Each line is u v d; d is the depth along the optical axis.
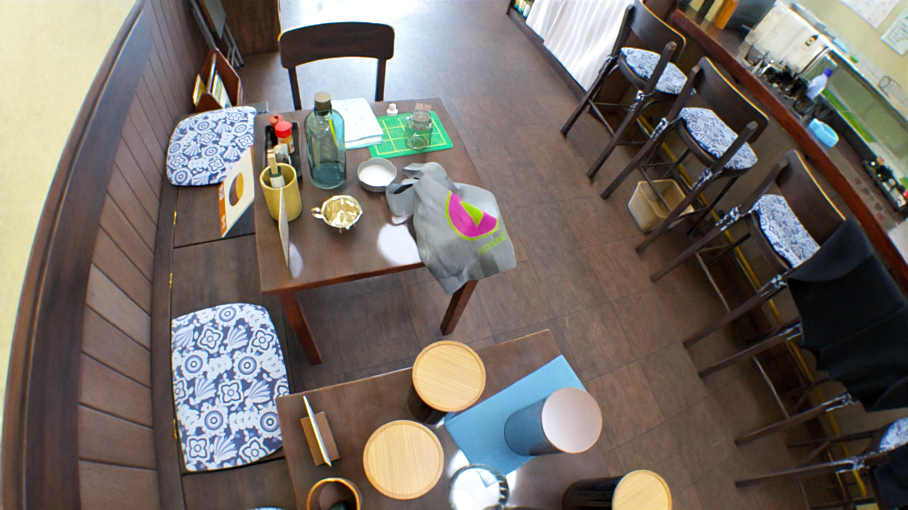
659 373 1.627
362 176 1.015
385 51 1.386
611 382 1.569
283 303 0.917
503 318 1.649
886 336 0.869
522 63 2.826
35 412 0.408
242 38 2.232
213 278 1.061
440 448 0.517
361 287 1.607
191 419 0.814
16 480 0.334
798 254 1.276
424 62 2.592
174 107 1.377
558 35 2.688
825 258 1.021
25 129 0.491
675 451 1.434
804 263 1.111
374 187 0.981
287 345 1.008
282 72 2.293
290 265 0.845
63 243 0.574
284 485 0.813
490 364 0.809
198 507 0.733
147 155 1.082
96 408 0.598
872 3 1.804
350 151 1.063
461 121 2.296
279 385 0.917
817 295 1.096
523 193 2.063
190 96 1.611
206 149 1.273
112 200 0.829
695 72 1.438
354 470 0.646
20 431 0.372
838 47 1.449
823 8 2.165
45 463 0.393
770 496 1.355
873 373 0.907
